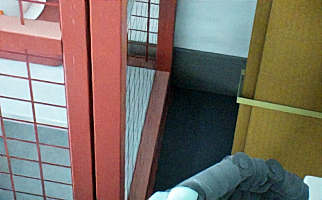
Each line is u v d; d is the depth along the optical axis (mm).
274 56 1350
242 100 1414
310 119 1405
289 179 441
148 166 1454
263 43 1351
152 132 1504
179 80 1683
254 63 1378
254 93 1413
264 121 1431
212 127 1631
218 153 1589
